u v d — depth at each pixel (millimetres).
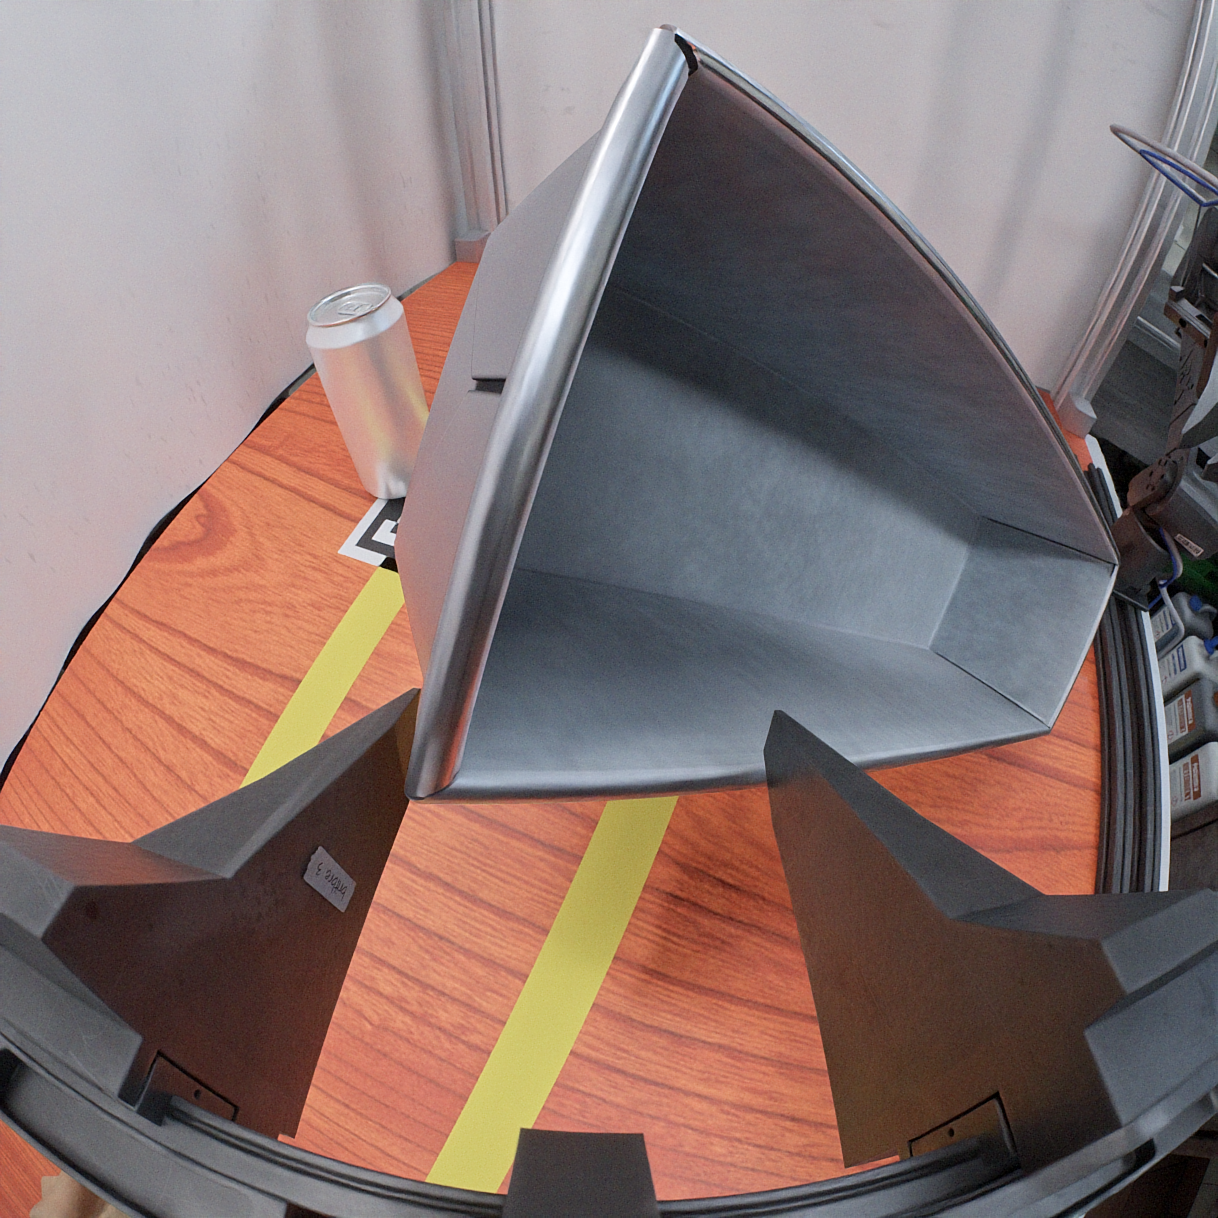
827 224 78
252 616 356
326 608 359
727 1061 213
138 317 301
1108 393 940
